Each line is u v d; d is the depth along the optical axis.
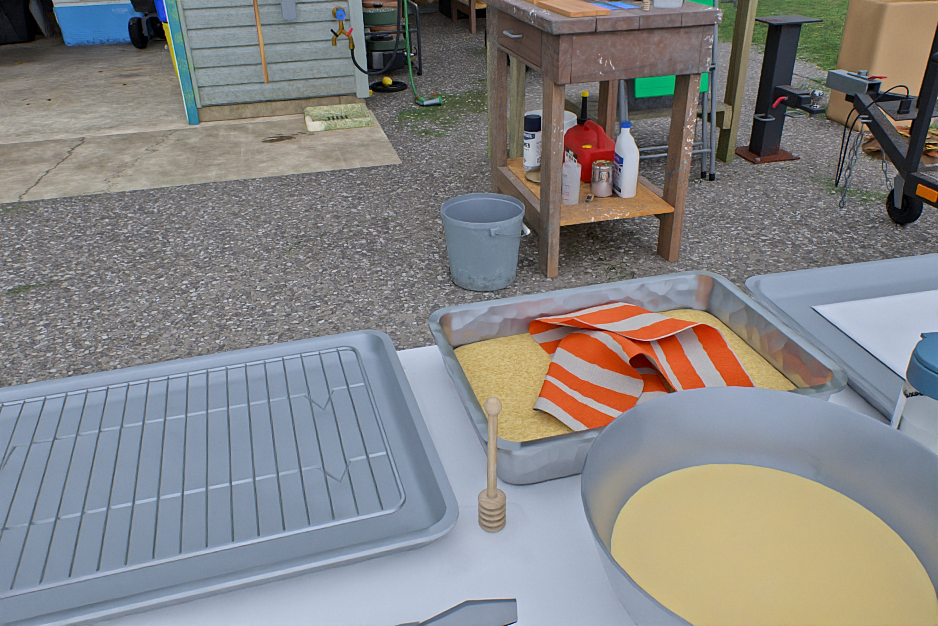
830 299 0.846
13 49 6.648
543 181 2.463
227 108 4.407
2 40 6.842
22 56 6.349
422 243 2.846
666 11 2.212
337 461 0.625
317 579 0.523
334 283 2.574
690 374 0.694
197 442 0.651
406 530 0.557
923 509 0.477
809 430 0.533
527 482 0.594
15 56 6.370
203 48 4.227
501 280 2.485
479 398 0.679
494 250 2.408
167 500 0.590
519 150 3.287
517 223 2.412
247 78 4.344
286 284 2.575
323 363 0.752
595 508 0.473
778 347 0.708
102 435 0.663
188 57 4.202
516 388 0.685
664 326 0.733
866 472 0.511
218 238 2.930
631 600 0.410
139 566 0.501
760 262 2.640
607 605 0.499
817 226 2.900
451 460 0.628
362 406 0.691
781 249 2.728
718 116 3.502
